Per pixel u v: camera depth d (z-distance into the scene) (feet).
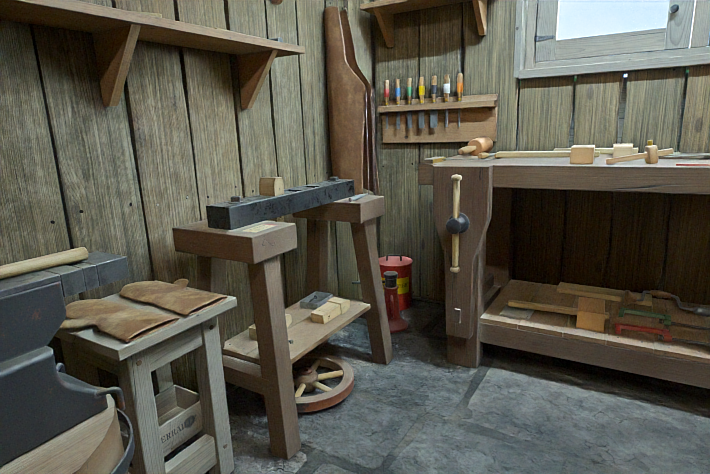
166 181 5.028
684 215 6.624
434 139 8.199
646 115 6.600
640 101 6.600
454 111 7.910
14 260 3.848
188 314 3.922
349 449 4.958
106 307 3.997
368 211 6.081
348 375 6.078
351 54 7.306
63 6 3.383
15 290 2.546
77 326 3.706
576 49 7.136
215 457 4.513
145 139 4.771
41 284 2.656
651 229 6.873
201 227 4.753
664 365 5.349
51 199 4.054
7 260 3.804
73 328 3.762
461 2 7.552
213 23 5.379
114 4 4.401
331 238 7.920
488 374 6.344
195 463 4.300
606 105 6.821
